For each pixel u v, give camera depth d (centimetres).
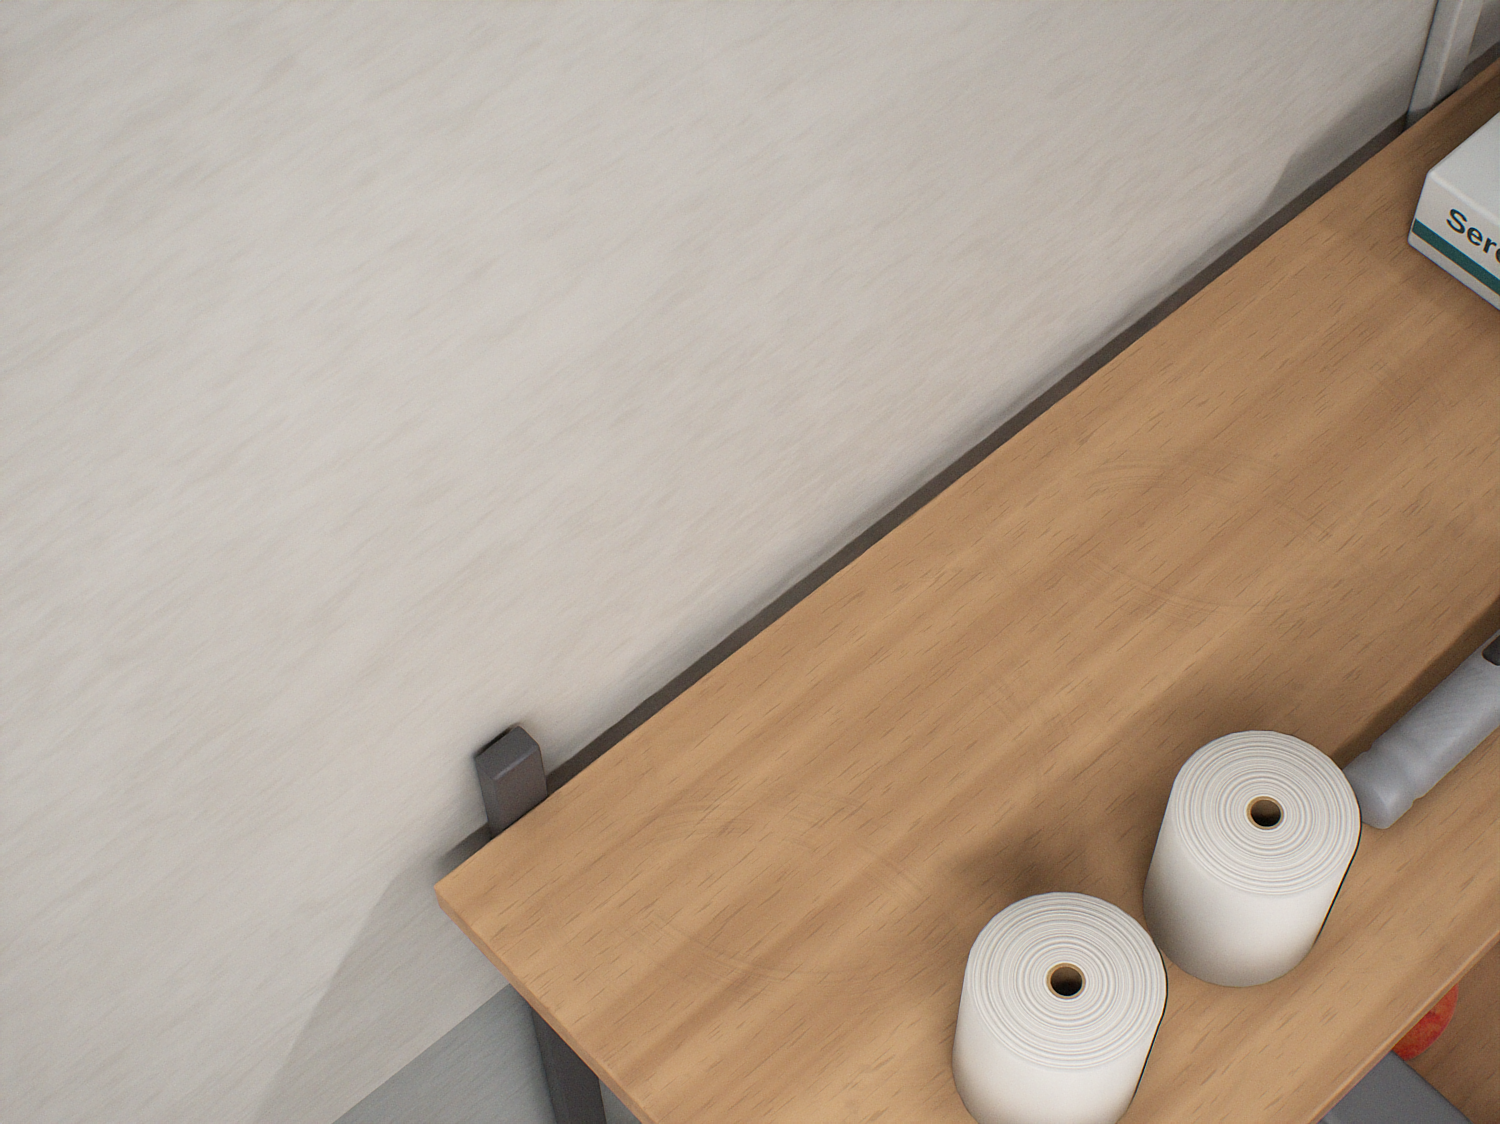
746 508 101.3
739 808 100.9
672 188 82.2
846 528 109.5
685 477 95.9
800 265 91.5
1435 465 110.0
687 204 83.4
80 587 73.3
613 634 100.3
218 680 82.0
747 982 96.7
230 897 92.0
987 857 99.6
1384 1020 95.5
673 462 94.5
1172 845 91.7
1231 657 104.6
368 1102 113.6
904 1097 94.0
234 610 80.0
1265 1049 94.9
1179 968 96.9
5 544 69.5
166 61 61.7
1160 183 109.3
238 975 96.5
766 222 87.8
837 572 111.9
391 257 73.8
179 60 62.0
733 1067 94.7
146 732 80.9
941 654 104.8
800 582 109.8
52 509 70.1
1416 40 119.7
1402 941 97.4
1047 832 100.2
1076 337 113.7
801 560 108.4
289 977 99.7
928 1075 94.5
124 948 88.8
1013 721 103.0
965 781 101.5
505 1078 123.7
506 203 76.2
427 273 75.6
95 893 85.0
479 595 90.6
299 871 94.5
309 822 92.6
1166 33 100.1
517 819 100.8
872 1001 96.2
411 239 74.0
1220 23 103.1
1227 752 93.0
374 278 73.9
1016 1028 87.0
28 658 73.7
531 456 86.9
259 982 98.1
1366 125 122.3
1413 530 108.1
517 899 98.7
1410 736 99.0
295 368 74.0
